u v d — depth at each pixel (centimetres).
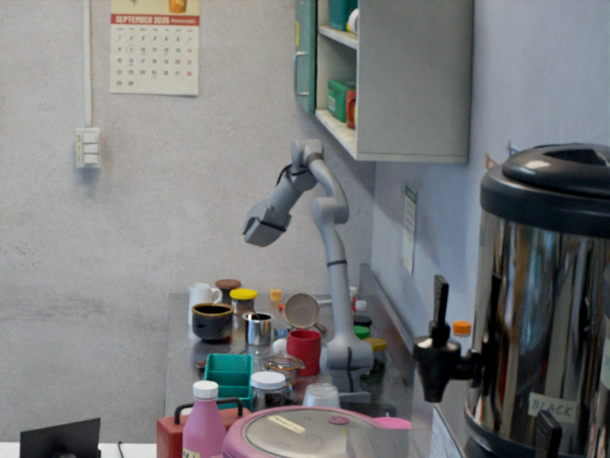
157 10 335.3
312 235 356.2
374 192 350.3
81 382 376.6
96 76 343.2
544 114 178.3
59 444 206.9
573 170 95.9
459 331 207.6
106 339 371.3
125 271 363.4
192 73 340.9
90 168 352.9
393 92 227.0
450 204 248.8
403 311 305.5
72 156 352.0
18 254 363.3
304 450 169.4
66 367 375.2
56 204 357.3
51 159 352.6
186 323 331.9
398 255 312.1
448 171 249.8
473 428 108.9
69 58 341.8
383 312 313.7
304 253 358.3
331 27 288.7
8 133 350.5
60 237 360.8
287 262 359.6
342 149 346.6
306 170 290.6
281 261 359.6
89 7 335.2
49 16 337.7
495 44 205.7
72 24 338.2
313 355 287.4
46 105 347.0
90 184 354.6
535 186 97.9
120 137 349.2
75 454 209.6
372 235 355.1
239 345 312.9
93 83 344.0
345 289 271.3
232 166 350.4
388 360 300.1
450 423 117.1
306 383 284.7
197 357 303.9
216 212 355.5
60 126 349.0
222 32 336.7
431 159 231.1
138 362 373.3
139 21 336.7
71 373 375.8
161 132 348.0
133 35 338.2
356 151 231.7
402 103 227.6
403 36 223.0
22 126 349.6
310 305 325.0
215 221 356.5
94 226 359.0
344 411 183.7
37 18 338.1
